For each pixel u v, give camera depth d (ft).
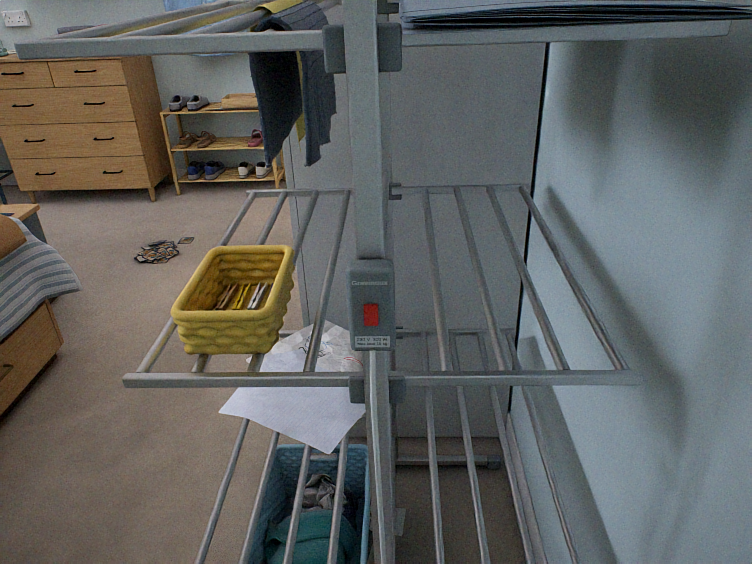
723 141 1.883
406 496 5.241
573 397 3.581
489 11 1.428
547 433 4.241
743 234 1.781
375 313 1.846
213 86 12.307
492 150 4.385
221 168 12.744
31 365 6.607
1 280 6.115
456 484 5.341
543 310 2.581
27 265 6.511
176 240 10.439
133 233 10.791
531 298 2.689
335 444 3.594
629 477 2.709
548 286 4.151
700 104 2.023
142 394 6.646
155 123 12.194
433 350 5.338
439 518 3.088
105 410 6.425
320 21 2.246
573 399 3.581
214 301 2.658
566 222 3.678
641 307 2.546
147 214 11.619
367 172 1.715
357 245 1.839
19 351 6.404
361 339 1.912
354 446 4.979
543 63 4.063
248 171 12.549
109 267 9.570
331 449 3.562
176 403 6.486
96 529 5.047
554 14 1.435
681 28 1.567
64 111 11.221
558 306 3.894
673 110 2.223
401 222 4.707
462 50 4.039
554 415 4.037
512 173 4.470
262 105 1.837
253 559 4.196
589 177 3.219
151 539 4.938
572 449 3.618
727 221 1.867
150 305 8.425
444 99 4.210
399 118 4.289
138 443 5.954
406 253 4.847
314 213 4.694
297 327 7.769
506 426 5.762
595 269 3.142
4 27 11.862
